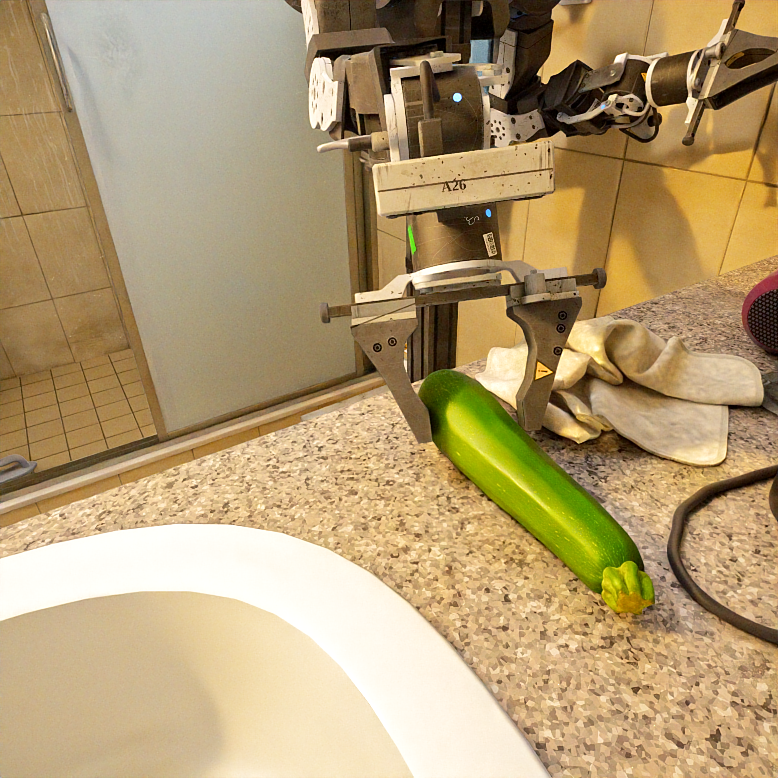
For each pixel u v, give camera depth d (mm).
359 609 279
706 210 839
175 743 336
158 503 362
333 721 277
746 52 641
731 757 228
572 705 247
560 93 793
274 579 295
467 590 300
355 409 448
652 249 933
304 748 306
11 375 2115
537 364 348
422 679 248
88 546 319
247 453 404
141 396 1991
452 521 343
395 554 322
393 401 457
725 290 632
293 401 1788
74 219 2002
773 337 487
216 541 319
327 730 285
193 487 375
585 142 981
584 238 1044
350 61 414
